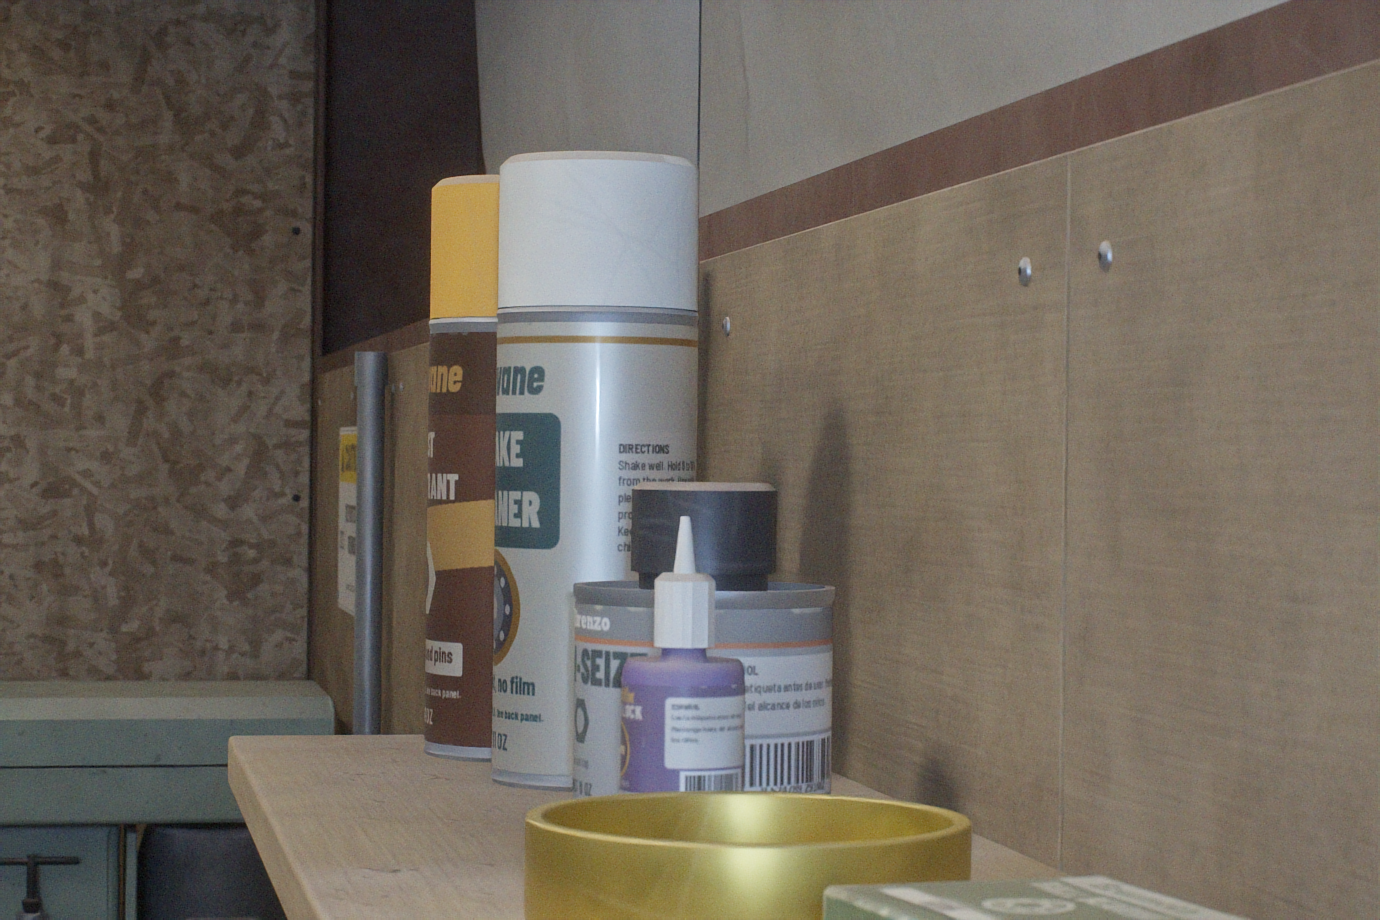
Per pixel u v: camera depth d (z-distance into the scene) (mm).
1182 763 704
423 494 2277
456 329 1048
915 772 929
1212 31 702
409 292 3505
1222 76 696
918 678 927
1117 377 752
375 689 2501
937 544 908
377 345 2690
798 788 845
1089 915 556
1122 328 749
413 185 3506
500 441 975
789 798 743
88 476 3376
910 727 935
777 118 1928
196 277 3400
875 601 978
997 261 852
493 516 1040
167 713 2738
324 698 2780
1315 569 630
